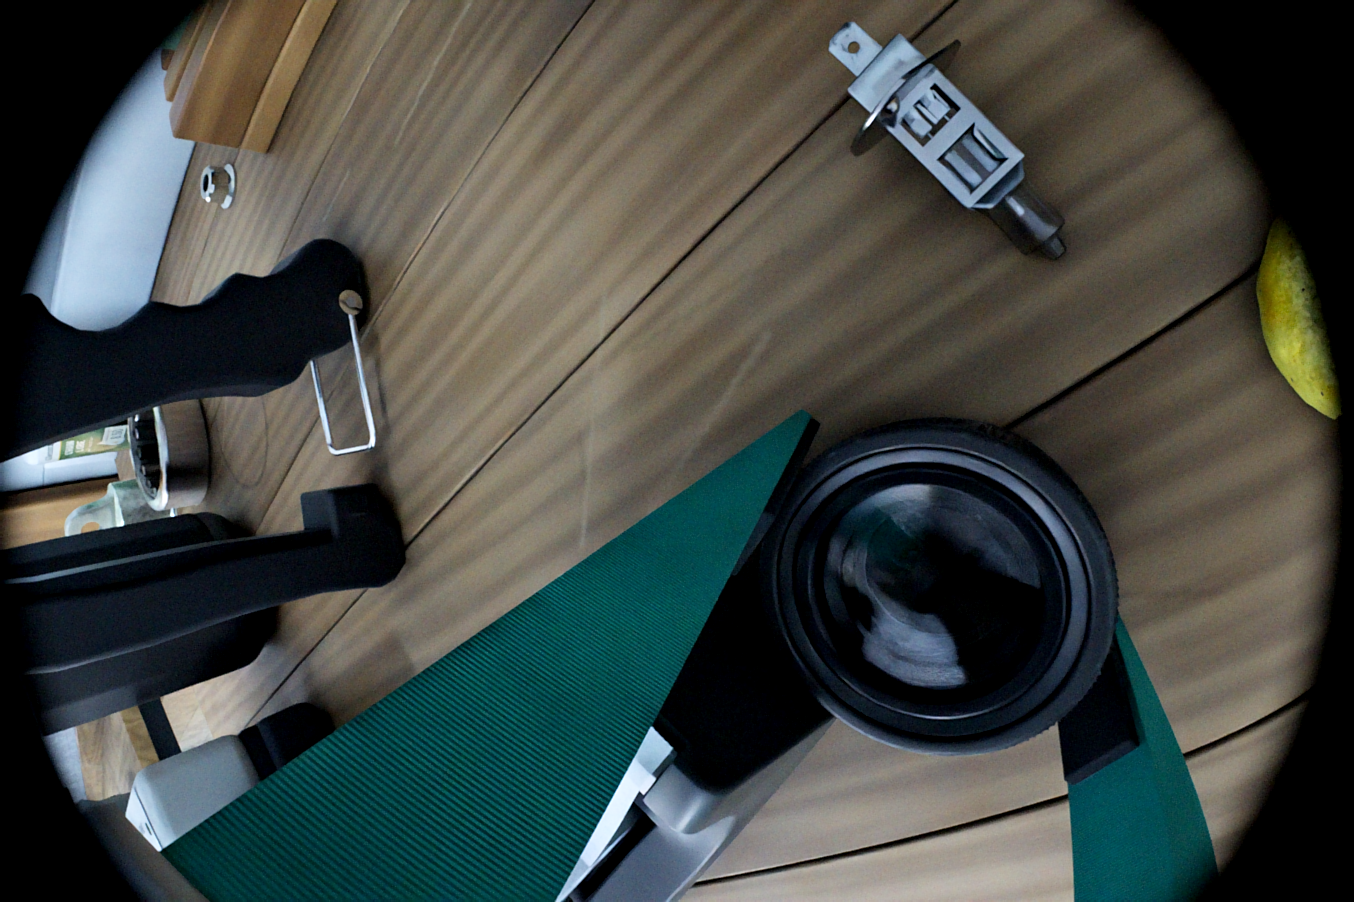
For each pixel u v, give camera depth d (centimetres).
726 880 15.4
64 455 31.4
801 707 9.2
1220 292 8.5
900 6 9.8
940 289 10.4
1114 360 9.8
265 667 30.5
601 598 5.2
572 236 14.6
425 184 17.3
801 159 11.4
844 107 10.7
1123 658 8.0
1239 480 8.4
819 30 10.7
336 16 18.8
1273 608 8.2
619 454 14.9
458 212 16.7
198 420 29.4
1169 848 5.4
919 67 8.1
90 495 44.7
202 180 24.1
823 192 11.3
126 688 22.4
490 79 15.3
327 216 20.5
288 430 24.4
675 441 14.0
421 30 16.5
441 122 16.6
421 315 18.3
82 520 31.5
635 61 12.9
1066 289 9.4
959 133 8.8
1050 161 9.1
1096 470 9.5
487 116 15.6
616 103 13.4
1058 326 9.5
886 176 10.6
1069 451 9.7
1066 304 9.4
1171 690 9.3
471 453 18.0
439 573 19.9
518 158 15.2
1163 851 5.5
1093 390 9.4
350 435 21.6
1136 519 9.3
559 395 15.7
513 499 17.3
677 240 13.1
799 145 11.5
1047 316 9.6
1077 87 8.6
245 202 24.0
